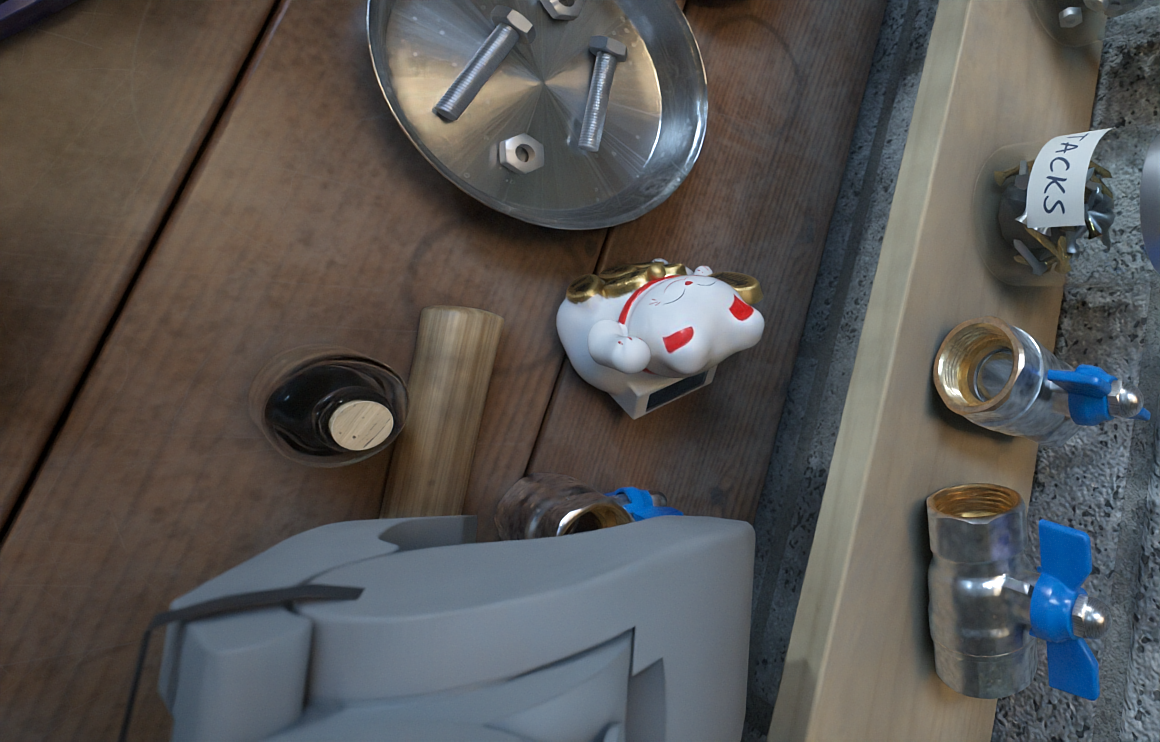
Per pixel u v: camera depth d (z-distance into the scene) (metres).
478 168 0.306
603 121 0.338
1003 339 0.264
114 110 0.232
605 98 0.337
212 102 0.250
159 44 0.240
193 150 0.247
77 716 0.226
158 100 0.240
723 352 0.313
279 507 0.264
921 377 0.260
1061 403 0.252
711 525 0.169
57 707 0.223
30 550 0.219
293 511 0.267
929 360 0.264
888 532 0.246
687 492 0.401
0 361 0.214
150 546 0.239
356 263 0.282
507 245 0.326
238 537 0.255
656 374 0.328
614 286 0.323
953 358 0.265
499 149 0.312
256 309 0.259
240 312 0.256
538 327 0.337
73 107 0.225
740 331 0.312
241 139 0.256
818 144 0.480
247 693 0.088
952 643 0.239
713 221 0.414
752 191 0.436
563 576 0.121
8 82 0.215
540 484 0.315
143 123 0.237
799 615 0.235
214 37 0.250
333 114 0.276
